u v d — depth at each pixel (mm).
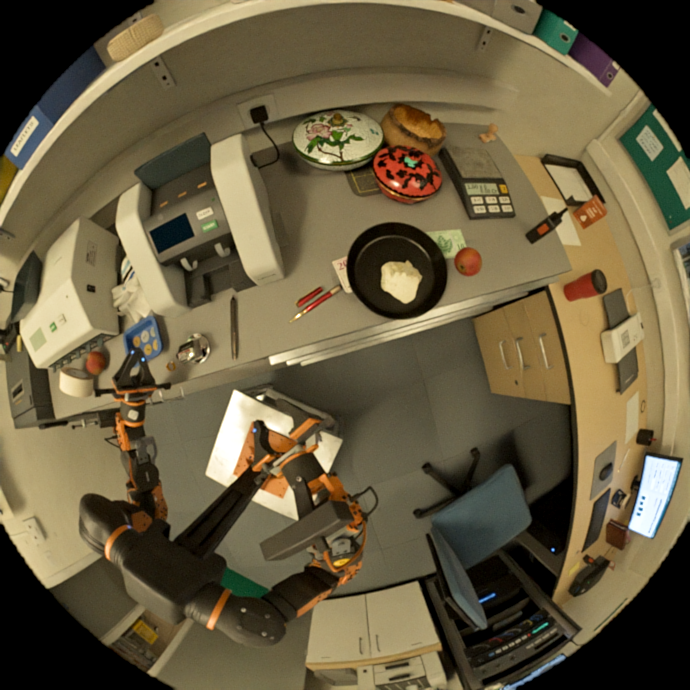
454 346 1439
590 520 611
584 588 431
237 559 1296
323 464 923
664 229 377
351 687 446
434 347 1439
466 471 1365
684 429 319
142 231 374
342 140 470
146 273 419
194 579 231
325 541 225
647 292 615
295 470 330
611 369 686
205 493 1349
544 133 611
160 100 292
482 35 223
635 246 618
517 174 588
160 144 388
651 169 281
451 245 553
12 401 412
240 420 938
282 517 1339
